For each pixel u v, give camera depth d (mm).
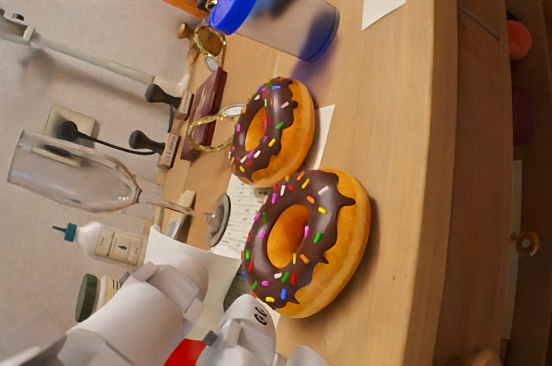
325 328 290
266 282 292
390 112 302
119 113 820
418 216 253
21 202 707
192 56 820
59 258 725
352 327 269
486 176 342
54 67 769
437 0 299
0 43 720
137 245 700
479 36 382
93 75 805
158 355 64
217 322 379
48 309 700
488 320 318
